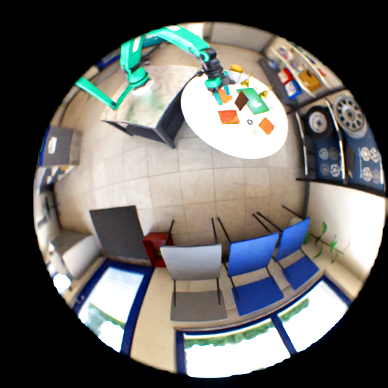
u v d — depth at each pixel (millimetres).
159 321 399
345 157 346
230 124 458
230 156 996
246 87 401
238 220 1150
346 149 302
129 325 247
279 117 465
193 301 544
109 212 950
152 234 1025
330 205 752
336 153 532
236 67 251
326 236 778
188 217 1078
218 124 453
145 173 934
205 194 1048
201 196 1048
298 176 1137
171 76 340
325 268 531
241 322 400
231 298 619
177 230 1096
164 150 912
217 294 606
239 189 1076
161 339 219
